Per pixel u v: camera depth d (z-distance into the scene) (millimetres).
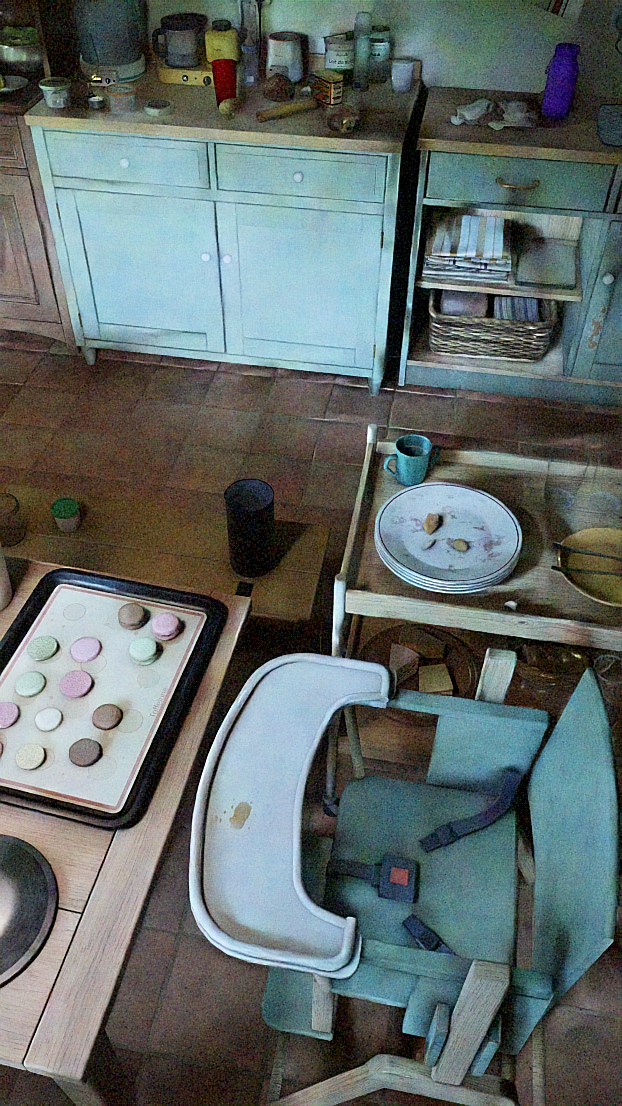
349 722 1319
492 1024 1041
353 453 2892
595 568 1488
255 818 1120
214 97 2711
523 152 2504
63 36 2842
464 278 2909
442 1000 1055
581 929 986
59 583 1446
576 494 1633
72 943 1037
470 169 2586
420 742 1756
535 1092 1436
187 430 2973
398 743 1754
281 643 1731
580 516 1590
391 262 2731
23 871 1082
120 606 1407
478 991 934
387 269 2750
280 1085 1496
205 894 1049
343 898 1269
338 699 1242
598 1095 1579
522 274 2903
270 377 3211
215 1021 1662
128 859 1111
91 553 1906
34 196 2876
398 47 2820
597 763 1069
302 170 2574
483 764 1352
